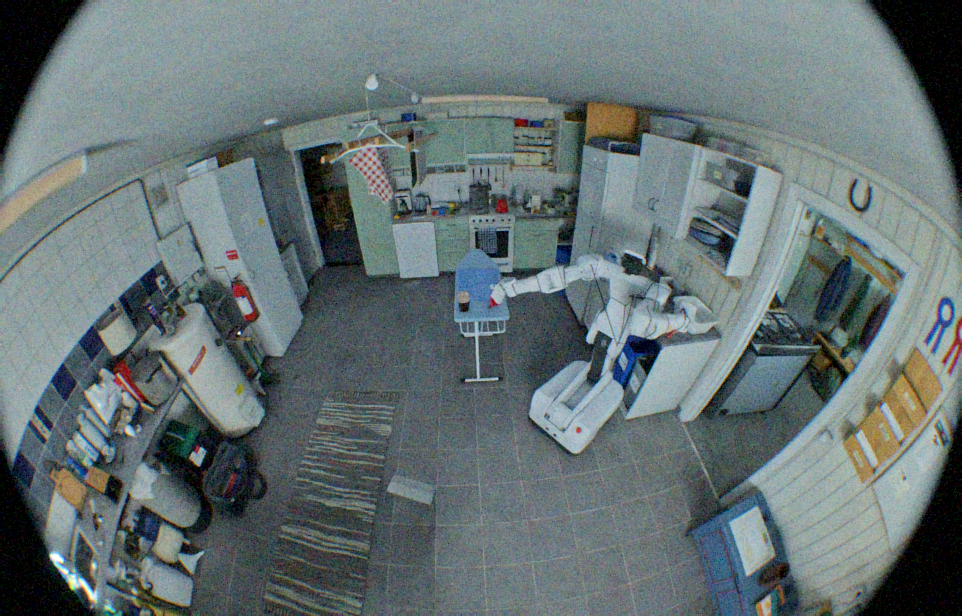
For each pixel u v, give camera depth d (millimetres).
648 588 1065
